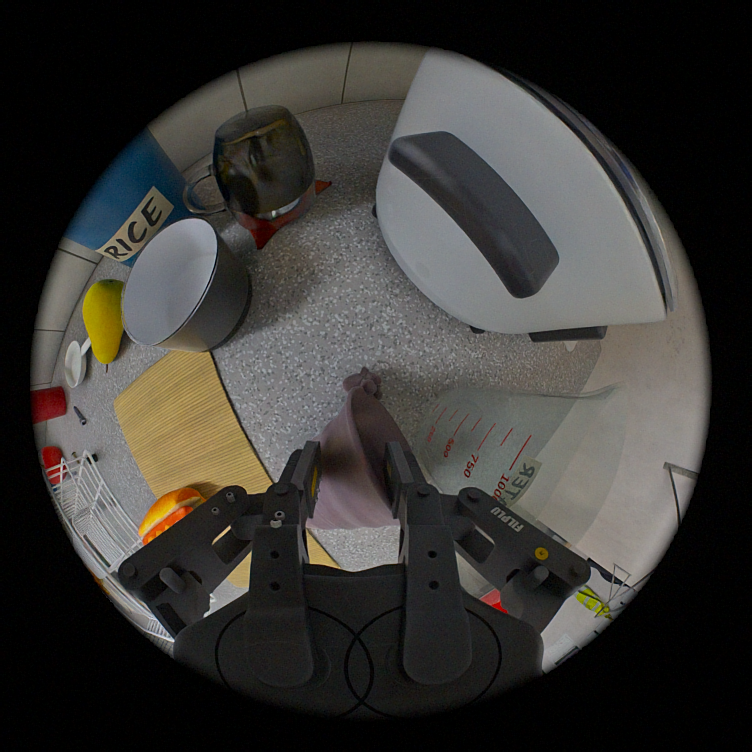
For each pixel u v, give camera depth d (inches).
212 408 6.23
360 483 3.74
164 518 4.55
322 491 4.35
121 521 5.18
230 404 6.43
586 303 2.54
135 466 5.60
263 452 6.81
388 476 3.90
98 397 4.82
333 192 6.29
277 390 6.73
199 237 4.30
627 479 10.07
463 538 2.51
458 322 7.63
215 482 6.41
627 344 7.77
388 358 7.28
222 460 6.42
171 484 5.99
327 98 4.47
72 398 3.99
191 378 5.98
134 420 5.45
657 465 5.84
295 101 3.95
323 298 6.72
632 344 7.30
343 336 6.96
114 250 2.47
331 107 5.29
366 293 6.95
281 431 6.87
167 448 5.90
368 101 5.60
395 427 7.41
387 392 7.38
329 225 6.46
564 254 2.03
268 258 6.22
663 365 4.81
